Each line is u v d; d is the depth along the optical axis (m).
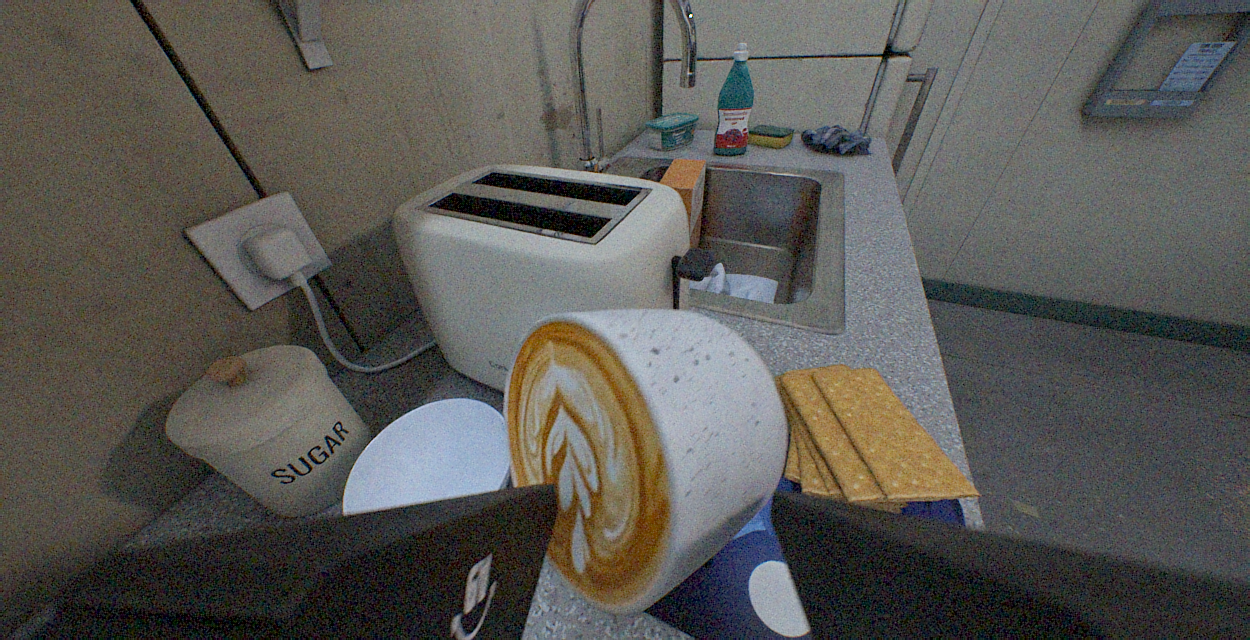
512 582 0.085
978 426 1.330
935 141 1.506
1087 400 1.377
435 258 0.319
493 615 0.075
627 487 0.098
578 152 0.856
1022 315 1.726
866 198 0.716
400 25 0.444
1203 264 1.403
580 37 0.620
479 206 0.360
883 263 0.553
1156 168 1.312
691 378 0.101
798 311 0.483
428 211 0.335
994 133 1.427
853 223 0.648
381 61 0.433
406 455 0.331
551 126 0.746
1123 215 1.414
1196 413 1.309
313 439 0.303
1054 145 1.381
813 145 0.961
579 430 0.113
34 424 0.271
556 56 0.715
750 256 0.903
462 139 0.558
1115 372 1.459
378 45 0.427
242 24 0.325
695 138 1.075
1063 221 1.493
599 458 0.106
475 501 0.081
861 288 0.513
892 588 0.056
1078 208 1.453
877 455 0.296
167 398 0.331
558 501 0.123
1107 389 1.405
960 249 1.690
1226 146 1.224
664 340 0.108
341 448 0.327
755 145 0.992
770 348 0.441
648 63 1.099
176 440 0.260
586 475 0.111
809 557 0.086
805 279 0.609
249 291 0.358
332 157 0.408
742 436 0.103
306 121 0.380
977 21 1.285
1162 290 1.492
